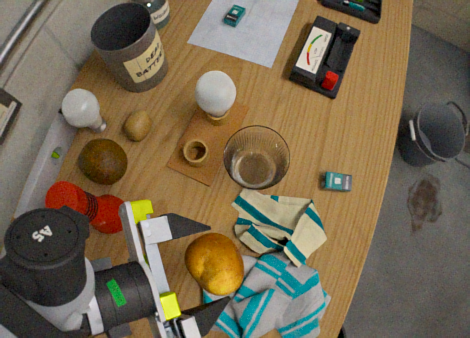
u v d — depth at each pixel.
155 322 0.251
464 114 1.443
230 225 0.465
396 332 1.197
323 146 0.495
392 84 0.524
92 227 0.465
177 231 0.297
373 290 1.251
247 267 0.439
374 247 1.299
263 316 0.407
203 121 0.502
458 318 1.197
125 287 0.232
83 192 0.341
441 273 1.257
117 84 0.527
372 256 1.289
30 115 0.463
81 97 0.404
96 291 0.217
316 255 0.453
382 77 0.528
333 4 0.551
